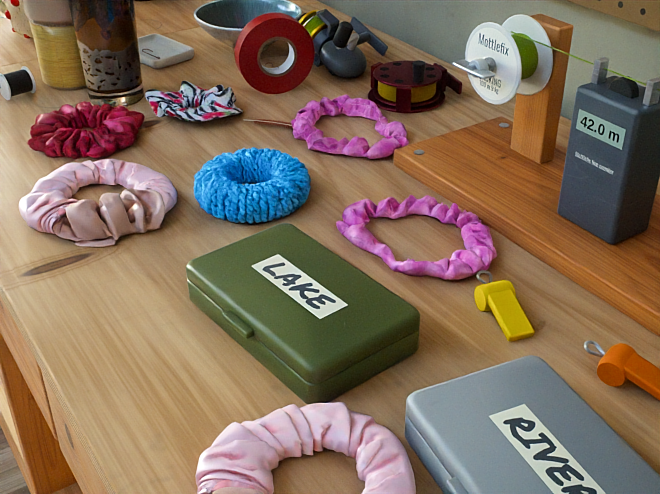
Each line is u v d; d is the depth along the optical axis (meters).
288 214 0.737
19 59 1.061
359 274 0.604
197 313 0.625
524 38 0.711
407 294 0.642
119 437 0.522
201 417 0.536
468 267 0.651
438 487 0.487
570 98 0.910
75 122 0.884
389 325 0.555
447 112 0.917
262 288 0.591
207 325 0.613
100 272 0.671
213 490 0.463
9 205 0.760
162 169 0.815
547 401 0.495
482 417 0.485
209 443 0.517
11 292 0.650
